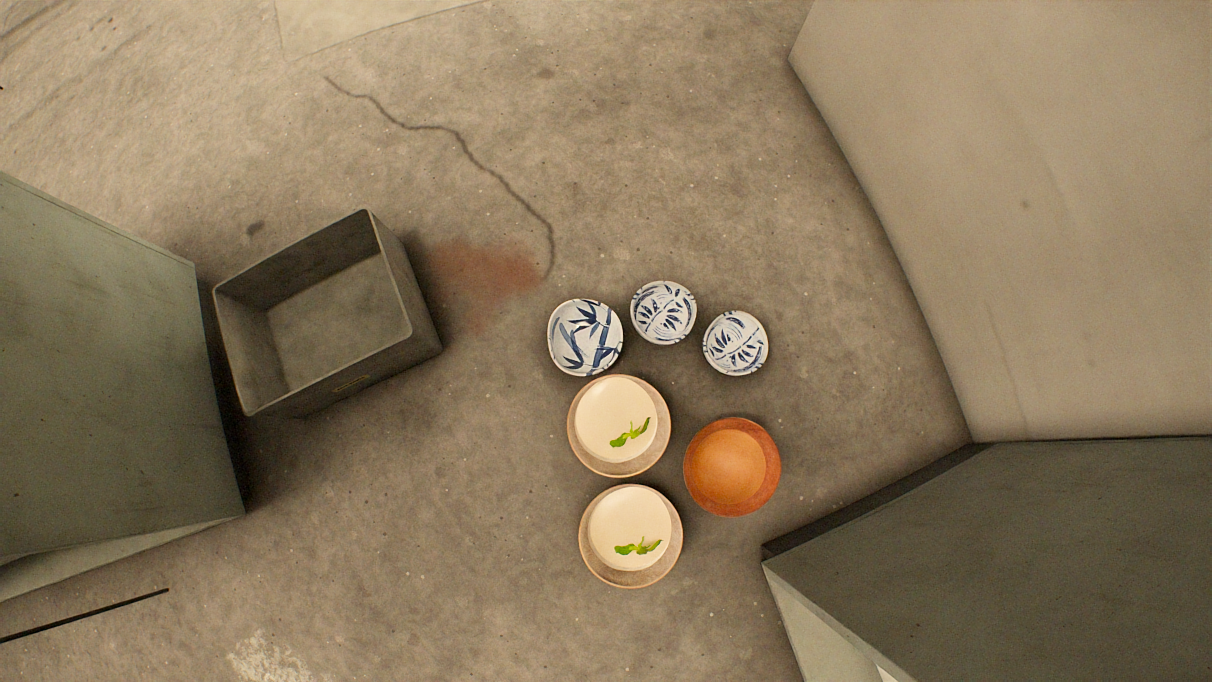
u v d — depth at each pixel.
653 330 0.939
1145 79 0.387
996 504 0.603
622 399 0.884
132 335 0.679
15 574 0.761
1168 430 0.498
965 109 0.667
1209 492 0.345
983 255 0.756
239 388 0.760
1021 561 0.442
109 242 0.666
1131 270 0.498
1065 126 0.516
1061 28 0.456
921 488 0.815
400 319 0.948
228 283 0.793
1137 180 0.448
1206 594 0.246
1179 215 0.410
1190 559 0.288
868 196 1.005
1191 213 0.395
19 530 0.392
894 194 0.922
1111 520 0.412
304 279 0.917
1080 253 0.568
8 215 0.466
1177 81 0.353
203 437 0.787
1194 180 0.378
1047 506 0.520
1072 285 0.599
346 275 0.960
